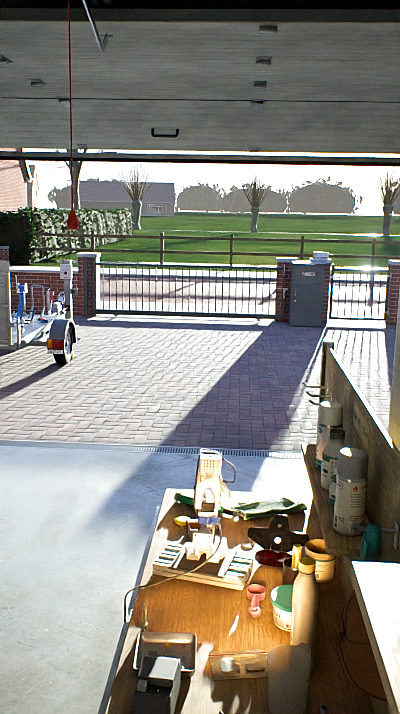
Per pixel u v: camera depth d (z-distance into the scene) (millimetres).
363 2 2499
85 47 2664
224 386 7169
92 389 6946
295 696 1371
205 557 1836
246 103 3895
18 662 2779
